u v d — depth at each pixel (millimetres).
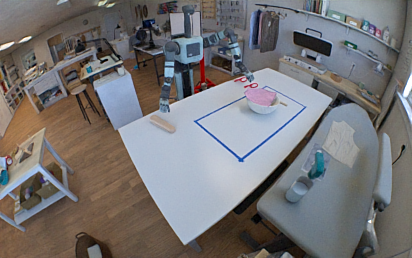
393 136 707
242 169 769
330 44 1537
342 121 885
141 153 853
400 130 608
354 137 767
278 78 1554
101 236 1100
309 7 1564
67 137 2105
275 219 494
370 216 321
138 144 904
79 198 1363
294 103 1200
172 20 3662
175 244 1129
